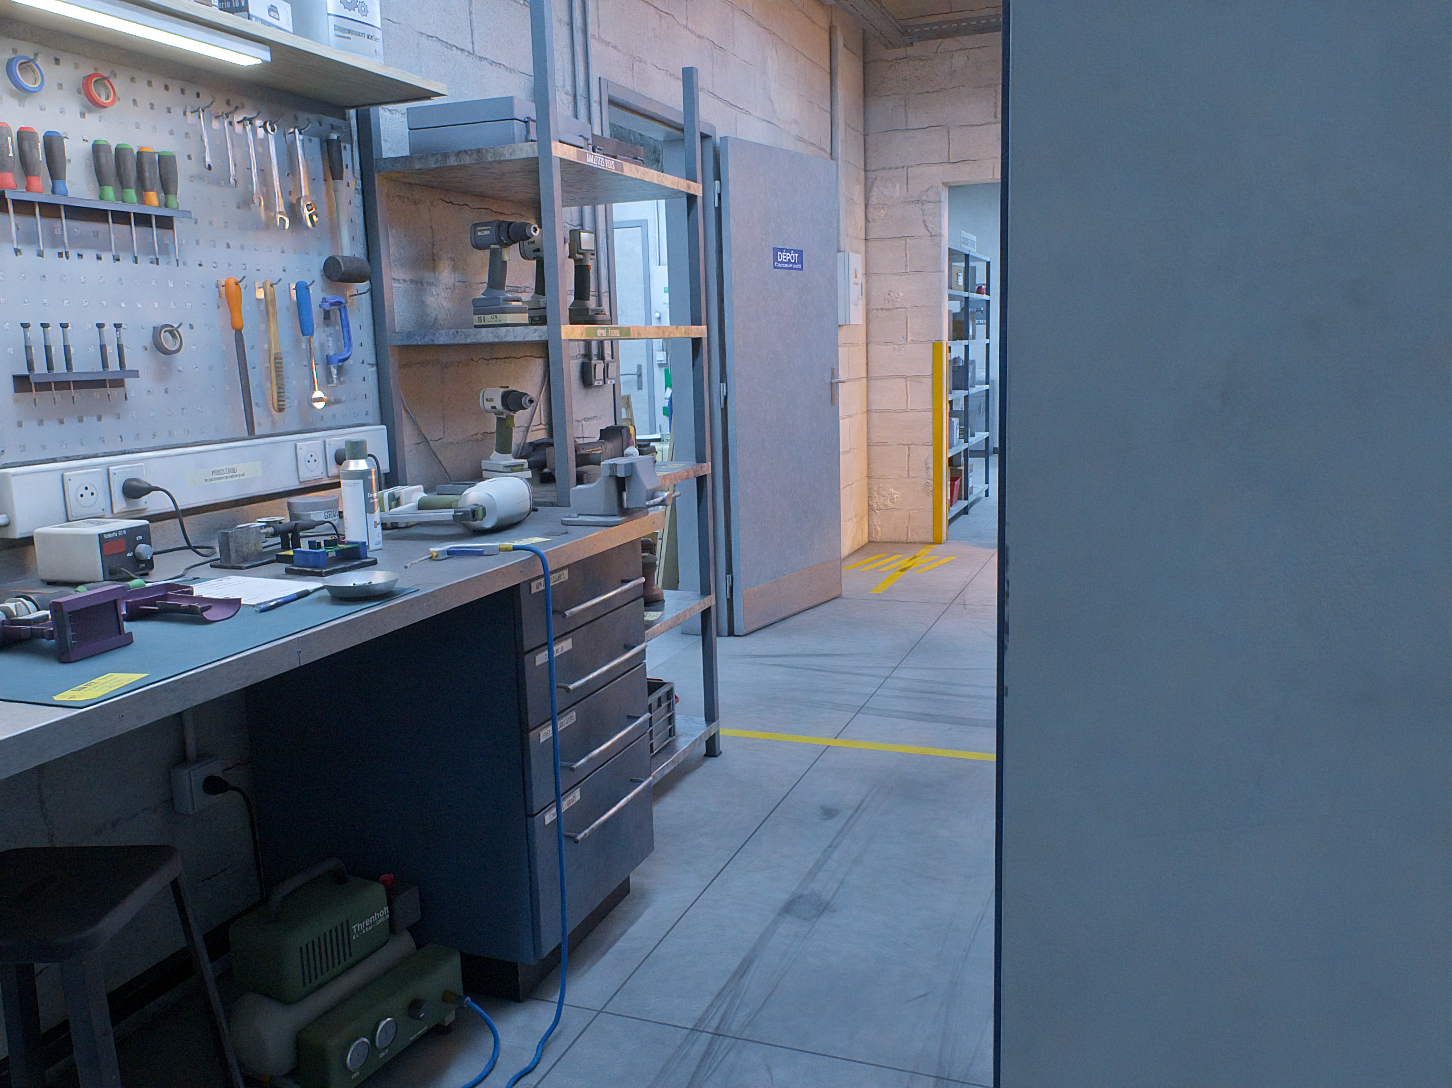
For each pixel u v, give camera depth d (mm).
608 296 3913
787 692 4205
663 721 3346
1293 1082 234
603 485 2365
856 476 6965
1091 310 224
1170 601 227
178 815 2287
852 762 3488
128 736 2172
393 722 2241
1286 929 230
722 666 4572
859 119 6774
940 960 2364
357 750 2284
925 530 7136
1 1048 1954
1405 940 222
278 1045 1938
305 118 2525
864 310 7015
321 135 2571
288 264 2492
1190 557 225
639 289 8196
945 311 7001
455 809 2222
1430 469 208
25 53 1917
